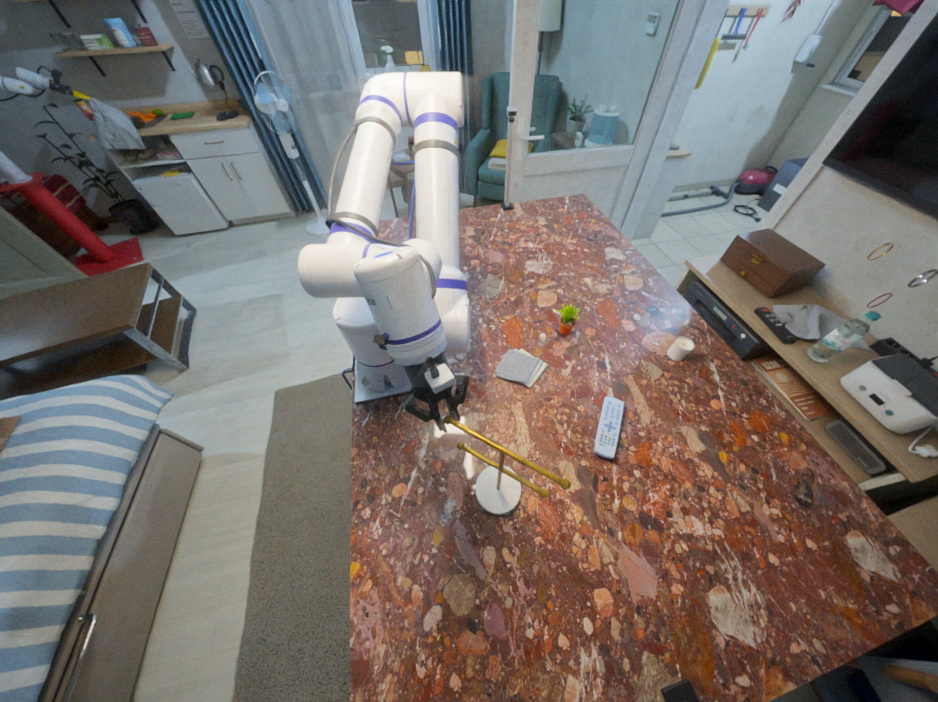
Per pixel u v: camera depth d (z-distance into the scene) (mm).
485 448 863
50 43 2156
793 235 1341
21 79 1907
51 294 1773
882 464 965
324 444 1660
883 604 647
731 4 2291
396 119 762
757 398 962
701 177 3446
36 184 2191
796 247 1243
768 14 2404
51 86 1983
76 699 900
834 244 1210
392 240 1496
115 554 1094
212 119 2476
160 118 2495
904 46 935
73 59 2240
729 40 2479
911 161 940
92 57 2255
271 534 1396
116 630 1042
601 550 713
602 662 597
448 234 806
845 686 787
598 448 841
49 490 913
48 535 872
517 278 1320
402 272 429
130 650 1070
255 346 2091
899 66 923
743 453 854
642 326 1150
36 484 902
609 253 1434
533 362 1023
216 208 2854
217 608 1239
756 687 573
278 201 2937
